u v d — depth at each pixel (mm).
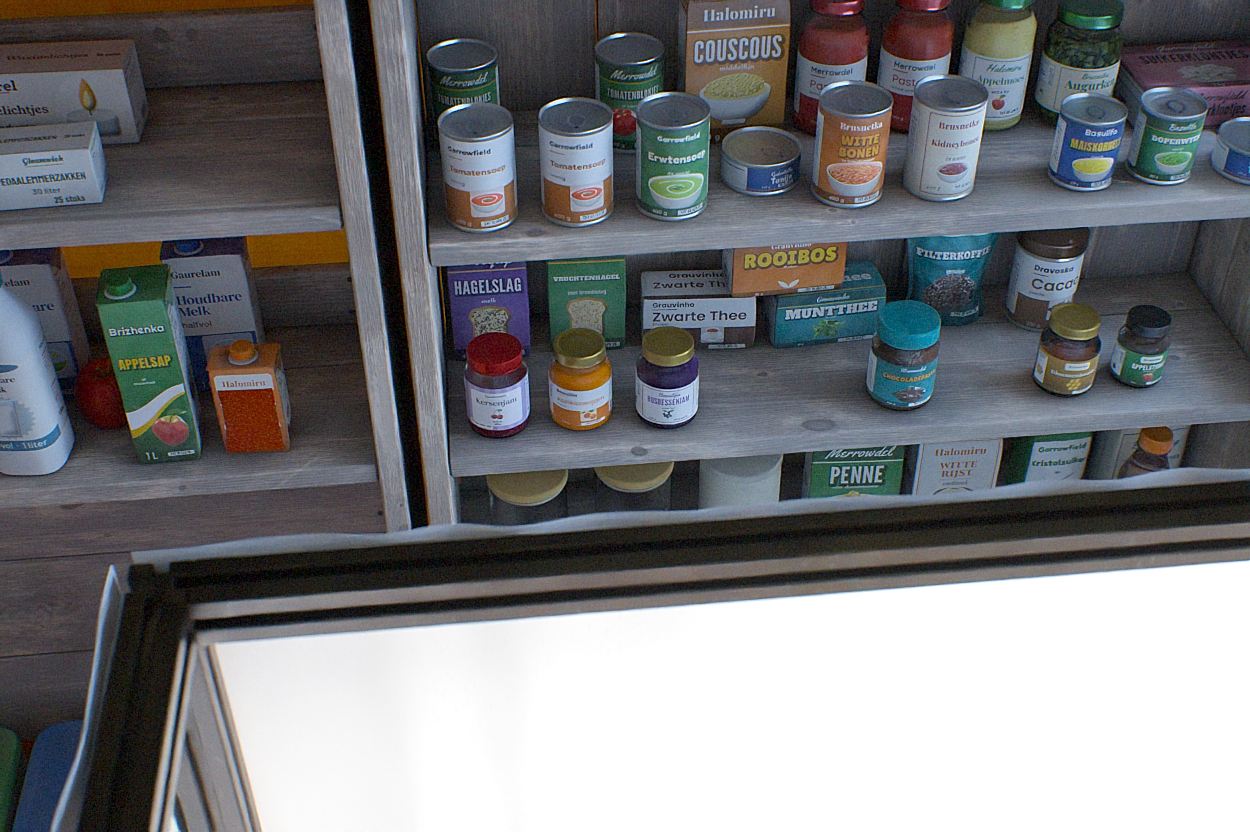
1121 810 1271
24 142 1478
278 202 1507
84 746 857
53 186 1487
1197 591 1104
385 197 1727
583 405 1727
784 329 1860
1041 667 1141
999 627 1110
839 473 1979
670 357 1695
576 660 1081
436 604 968
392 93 1423
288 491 2089
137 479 1695
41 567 2130
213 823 1089
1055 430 1789
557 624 1052
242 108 1660
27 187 1482
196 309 1740
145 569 959
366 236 1518
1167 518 993
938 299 1873
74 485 1688
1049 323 1773
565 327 1851
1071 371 1772
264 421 1698
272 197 1514
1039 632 1117
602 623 1063
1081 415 1779
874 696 1139
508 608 969
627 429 1761
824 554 969
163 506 2082
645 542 979
